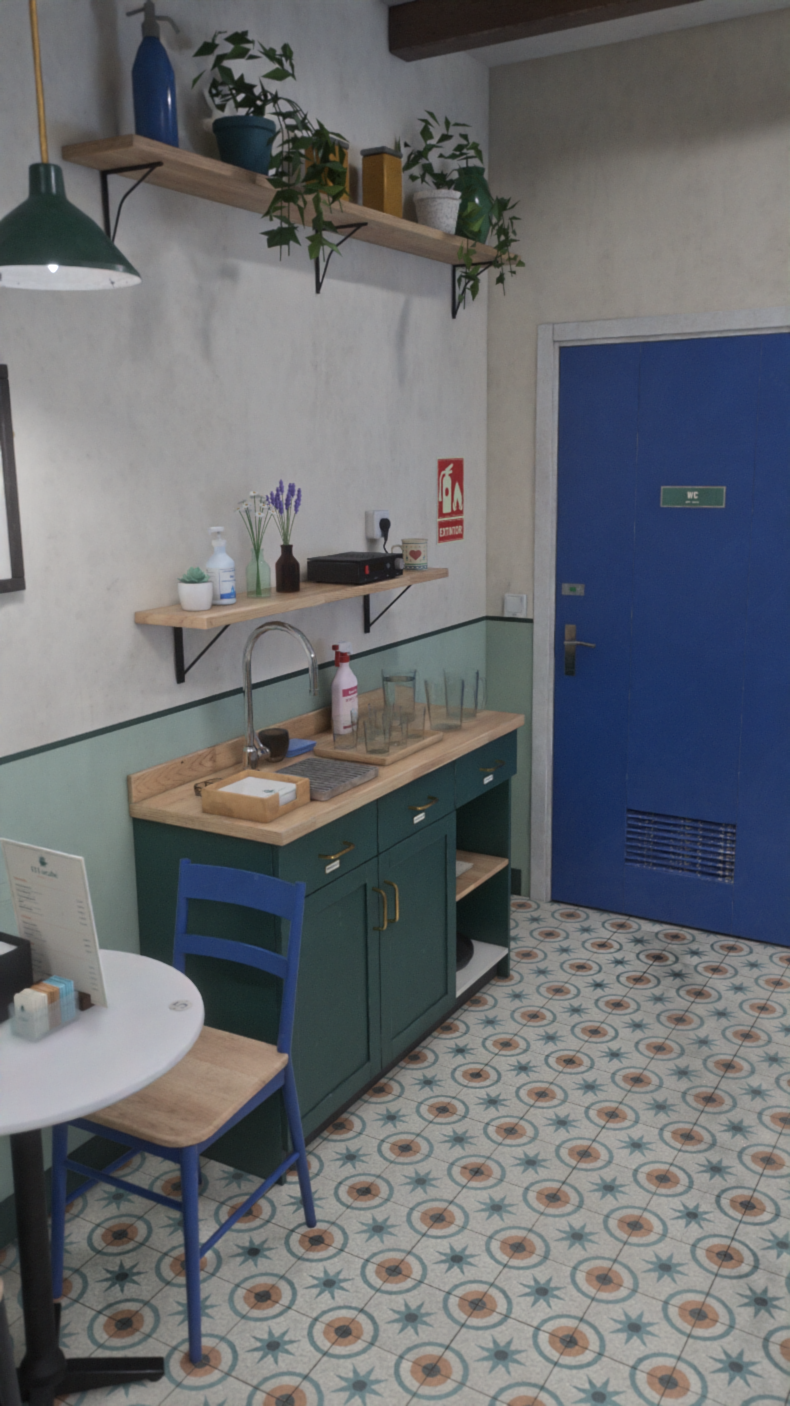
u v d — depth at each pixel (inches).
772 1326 93.89
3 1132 69.86
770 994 149.10
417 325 150.90
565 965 157.82
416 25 136.85
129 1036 79.96
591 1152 116.48
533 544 170.27
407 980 128.76
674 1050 135.67
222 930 109.70
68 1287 99.14
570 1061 133.48
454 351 160.07
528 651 173.83
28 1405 87.31
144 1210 108.72
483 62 158.74
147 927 114.68
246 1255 102.51
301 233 127.81
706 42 146.50
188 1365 90.61
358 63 134.16
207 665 120.79
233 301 119.02
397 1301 96.83
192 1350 90.62
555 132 157.86
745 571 155.69
